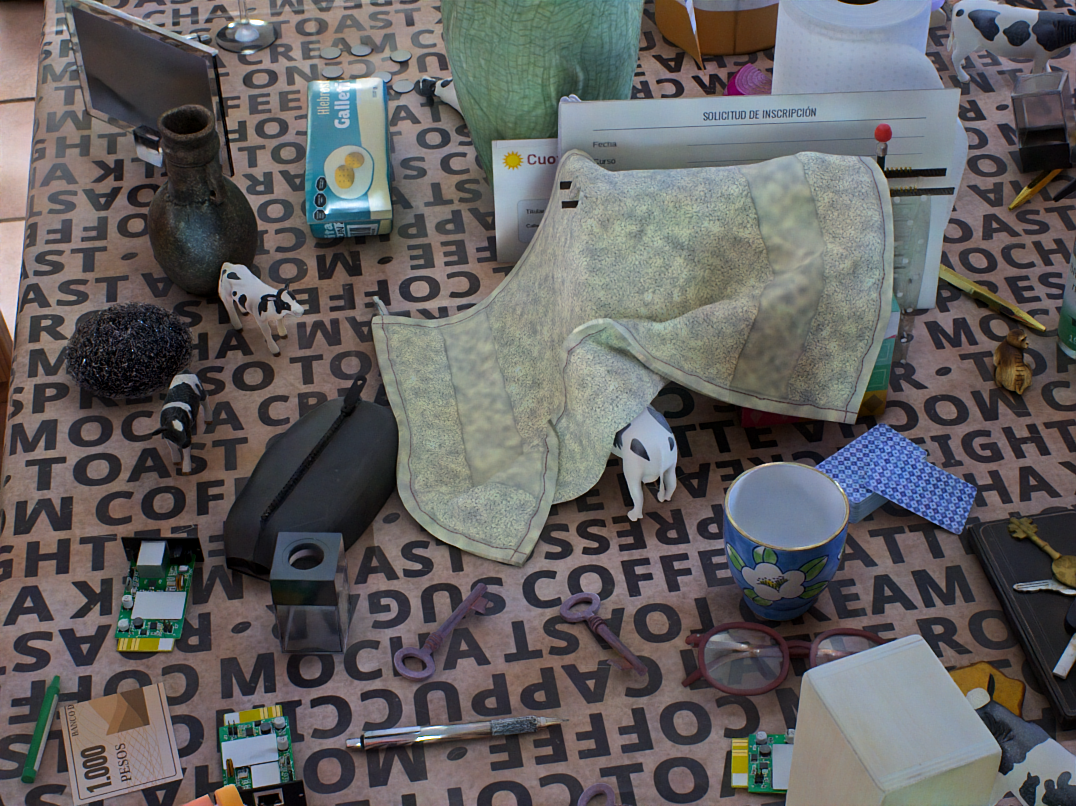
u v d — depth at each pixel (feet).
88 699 3.824
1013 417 4.396
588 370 4.089
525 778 3.657
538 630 3.939
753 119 4.372
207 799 3.142
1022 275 4.791
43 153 5.277
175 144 4.488
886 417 4.405
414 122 5.367
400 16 5.805
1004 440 4.339
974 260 4.841
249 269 4.788
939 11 5.659
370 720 3.771
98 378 4.527
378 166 4.824
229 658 3.899
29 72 10.355
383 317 4.621
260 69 5.594
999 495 4.206
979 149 5.210
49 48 5.696
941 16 5.673
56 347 4.647
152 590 4.020
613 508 4.201
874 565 4.056
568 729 3.744
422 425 4.370
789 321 4.152
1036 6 5.761
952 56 5.424
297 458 4.183
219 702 3.813
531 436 4.349
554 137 4.755
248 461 4.338
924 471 4.186
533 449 4.253
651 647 3.898
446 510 4.114
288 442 4.233
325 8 5.850
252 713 3.781
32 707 3.807
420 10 5.829
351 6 5.856
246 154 5.265
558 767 3.675
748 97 4.339
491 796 3.628
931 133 4.409
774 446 4.340
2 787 3.661
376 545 4.131
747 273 4.241
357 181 4.826
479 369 4.528
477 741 3.726
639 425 4.061
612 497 4.227
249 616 3.984
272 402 4.488
